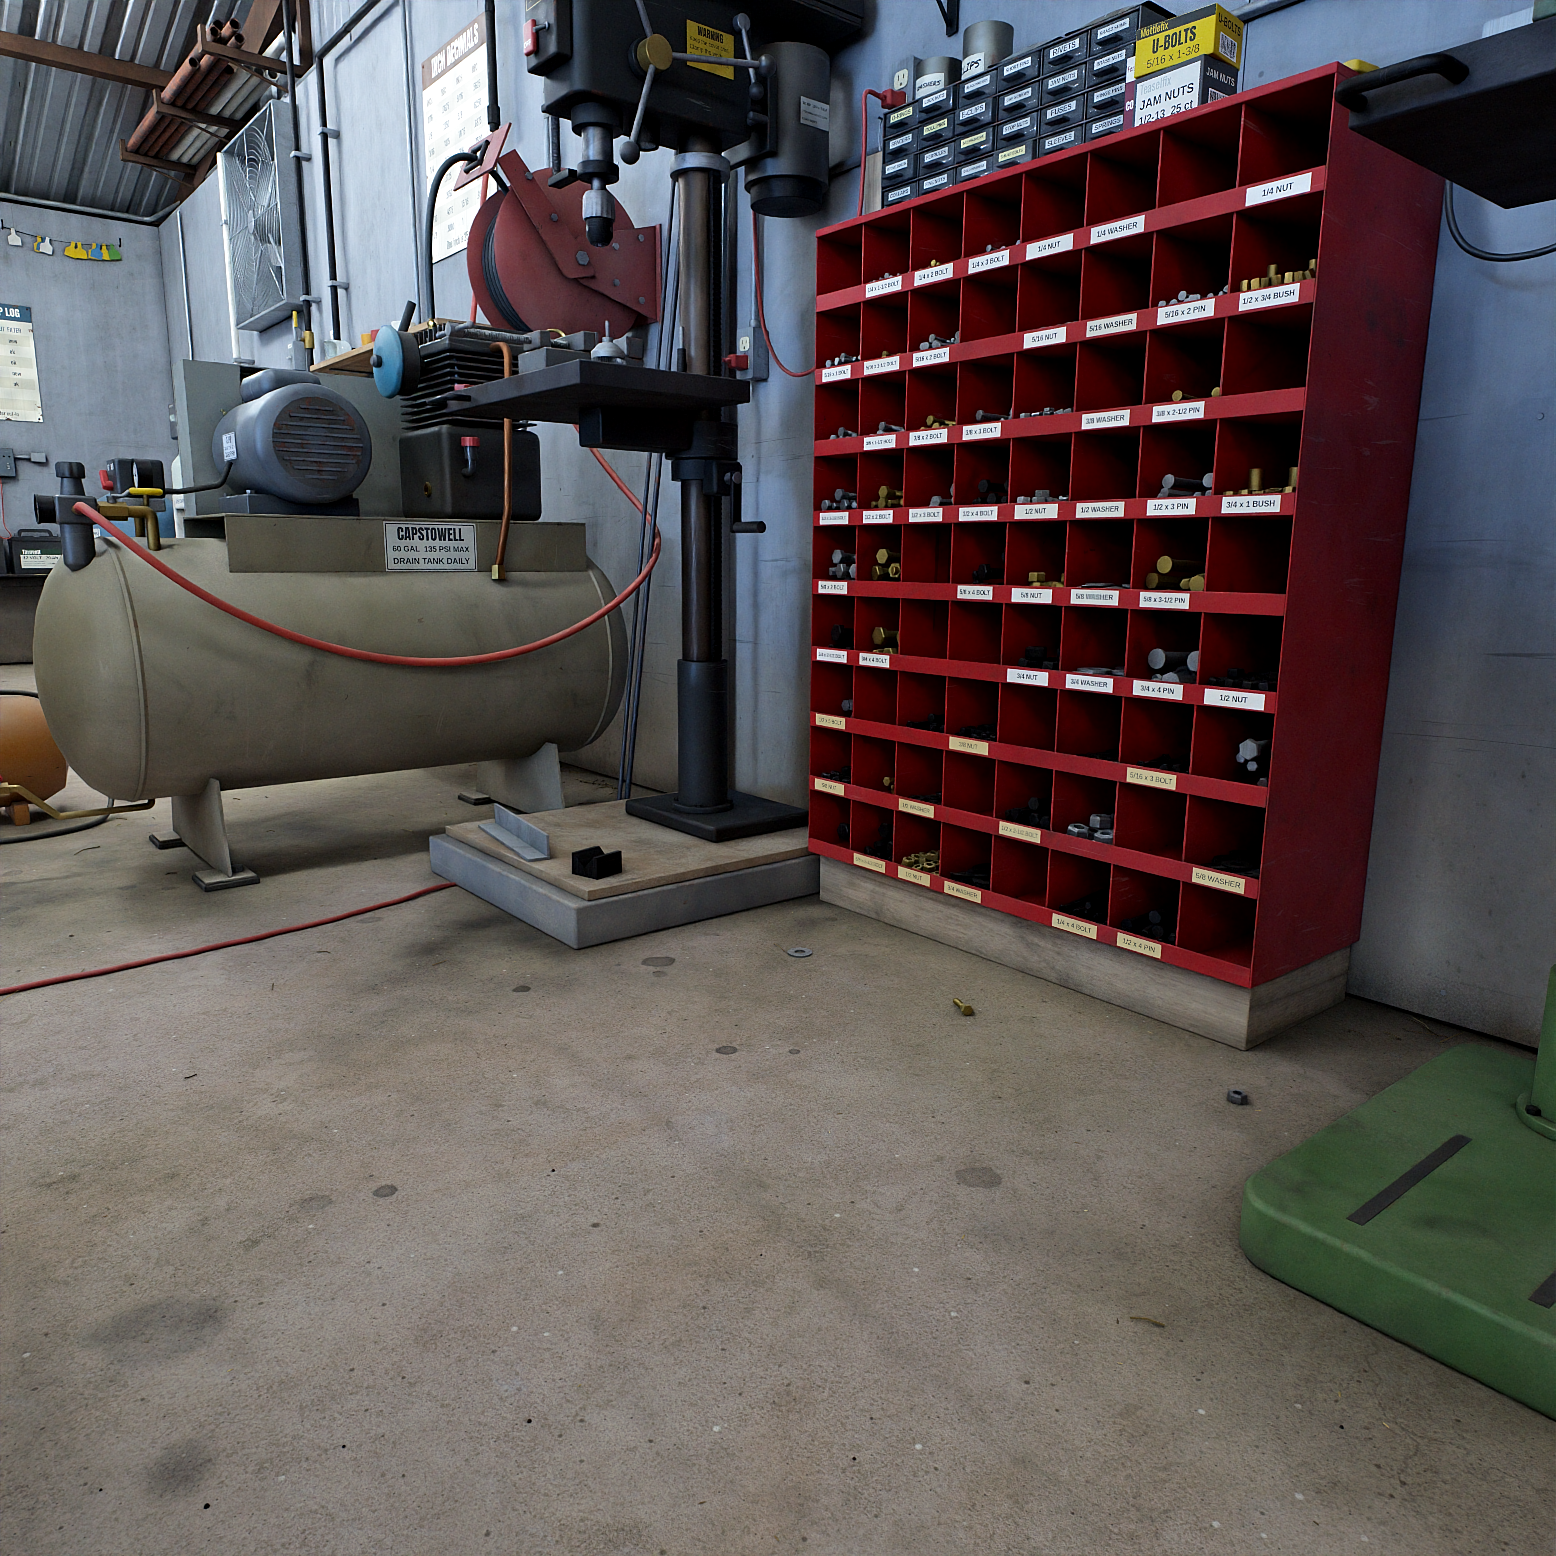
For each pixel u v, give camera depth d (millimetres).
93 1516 753
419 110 3674
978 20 1950
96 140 5707
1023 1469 798
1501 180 971
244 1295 978
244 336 5426
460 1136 1247
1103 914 1629
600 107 1898
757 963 1783
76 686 2009
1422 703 1524
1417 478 1496
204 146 5531
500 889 2029
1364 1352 918
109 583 2017
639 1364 898
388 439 2636
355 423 2214
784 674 2564
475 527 2437
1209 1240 1067
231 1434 824
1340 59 1509
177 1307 962
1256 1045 1496
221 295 5642
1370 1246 950
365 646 2249
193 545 2178
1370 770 1558
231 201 4998
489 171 2481
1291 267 1434
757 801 2370
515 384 1881
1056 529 1724
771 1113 1304
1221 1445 821
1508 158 918
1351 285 1322
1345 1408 857
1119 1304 975
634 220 2812
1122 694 1532
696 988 1678
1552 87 780
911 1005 1621
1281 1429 836
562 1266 1021
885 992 1668
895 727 1877
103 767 2075
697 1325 944
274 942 1863
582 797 2990
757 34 2135
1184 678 1506
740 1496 773
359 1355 906
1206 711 1471
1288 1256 993
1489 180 971
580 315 2665
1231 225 1393
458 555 2422
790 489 2474
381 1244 1052
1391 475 1461
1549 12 783
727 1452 811
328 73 4232
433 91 3568
